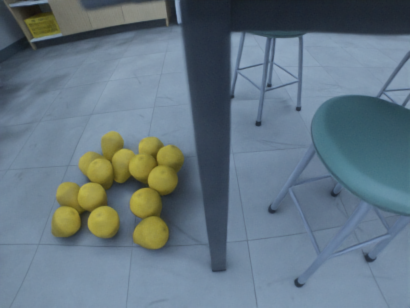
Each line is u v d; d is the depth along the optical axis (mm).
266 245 730
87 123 1240
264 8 172
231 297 621
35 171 1004
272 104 1261
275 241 737
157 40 2075
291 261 684
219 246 510
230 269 683
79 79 1647
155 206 737
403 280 601
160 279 667
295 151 1012
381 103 470
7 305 609
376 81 1432
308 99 1286
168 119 1213
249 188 893
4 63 2160
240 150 1034
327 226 755
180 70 1593
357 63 1628
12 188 934
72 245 745
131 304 612
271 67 1270
